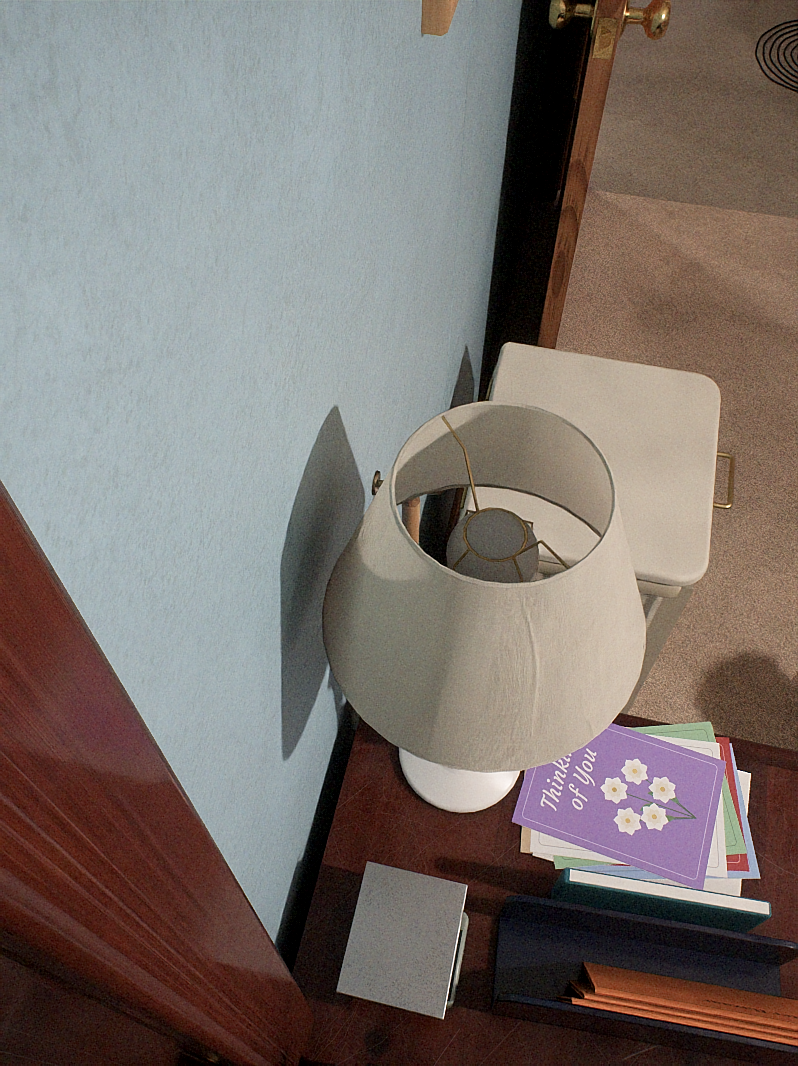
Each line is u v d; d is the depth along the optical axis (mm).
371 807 927
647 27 1360
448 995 819
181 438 390
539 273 2434
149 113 309
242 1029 495
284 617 639
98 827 243
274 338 492
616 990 776
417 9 687
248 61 385
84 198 278
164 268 342
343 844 909
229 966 433
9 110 236
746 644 1898
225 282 406
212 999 412
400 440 1028
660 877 890
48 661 198
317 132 498
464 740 630
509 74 1424
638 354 2292
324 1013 836
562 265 1680
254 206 424
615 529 571
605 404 1443
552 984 842
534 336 2323
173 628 425
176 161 335
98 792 238
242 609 531
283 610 632
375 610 610
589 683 620
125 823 262
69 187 269
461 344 1502
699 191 2591
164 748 445
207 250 379
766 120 2744
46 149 255
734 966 850
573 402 1445
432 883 835
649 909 845
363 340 723
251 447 489
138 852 277
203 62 342
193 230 361
